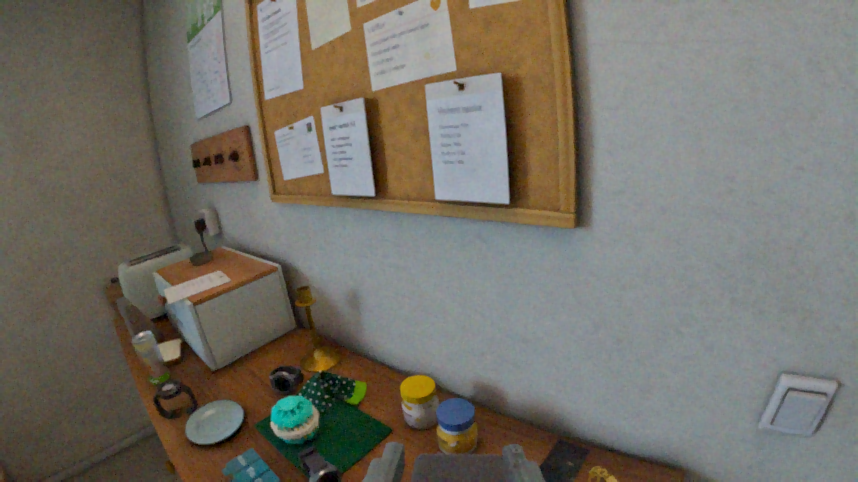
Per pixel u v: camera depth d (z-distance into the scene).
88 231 1.244
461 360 0.579
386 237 0.600
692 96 0.274
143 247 1.468
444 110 0.426
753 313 0.285
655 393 0.381
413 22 0.428
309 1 0.531
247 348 0.762
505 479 0.097
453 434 0.458
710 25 0.238
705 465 0.349
